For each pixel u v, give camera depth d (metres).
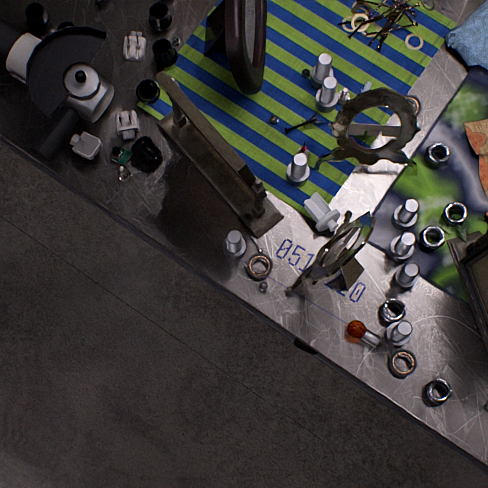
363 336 1.125
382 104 1.078
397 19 1.251
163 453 1.984
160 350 2.042
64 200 2.133
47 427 2.000
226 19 1.105
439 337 1.141
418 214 1.180
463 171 1.195
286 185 1.191
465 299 1.151
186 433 1.995
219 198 1.190
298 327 1.146
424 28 1.248
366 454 1.981
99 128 1.216
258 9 1.226
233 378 2.025
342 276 1.162
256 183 1.031
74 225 2.118
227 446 1.987
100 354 2.040
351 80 1.229
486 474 1.968
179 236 1.177
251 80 1.151
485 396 1.122
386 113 1.216
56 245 2.106
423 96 1.224
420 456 1.979
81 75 1.122
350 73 1.231
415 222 1.178
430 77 1.231
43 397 2.017
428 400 1.121
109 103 1.208
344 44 1.242
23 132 1.215
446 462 1.975
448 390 1.106
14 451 1.988
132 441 1.991
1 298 2.075
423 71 1.233
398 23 1.250
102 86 1.165
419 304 1.152
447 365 1.132
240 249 1.148
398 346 1.127
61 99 1.133
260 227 1.169
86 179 1.198
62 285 2.081
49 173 1.950
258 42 1.215
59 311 2.066
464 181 1.191
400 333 1.077
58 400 2.015
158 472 1.974
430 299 1.153
